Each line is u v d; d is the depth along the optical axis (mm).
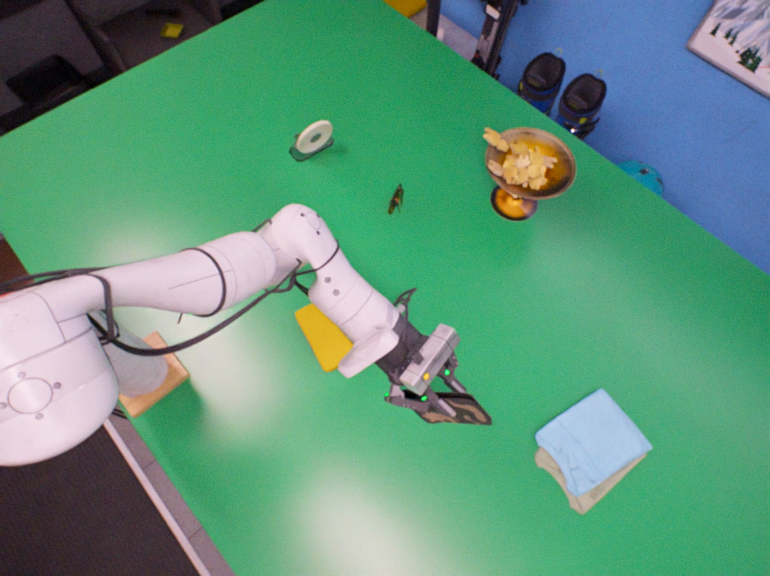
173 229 1092
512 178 996
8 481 1646
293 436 898
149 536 1586
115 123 1228
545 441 894
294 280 581
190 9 2307
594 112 1504
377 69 1344
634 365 980
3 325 283
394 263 1069
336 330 976
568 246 1103
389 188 1161
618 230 1127
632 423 903
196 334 982
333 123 1249
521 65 1903
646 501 866
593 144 1877
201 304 439
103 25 2239
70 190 1131
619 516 853
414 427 912
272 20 1425
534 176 996
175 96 1276
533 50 1815
